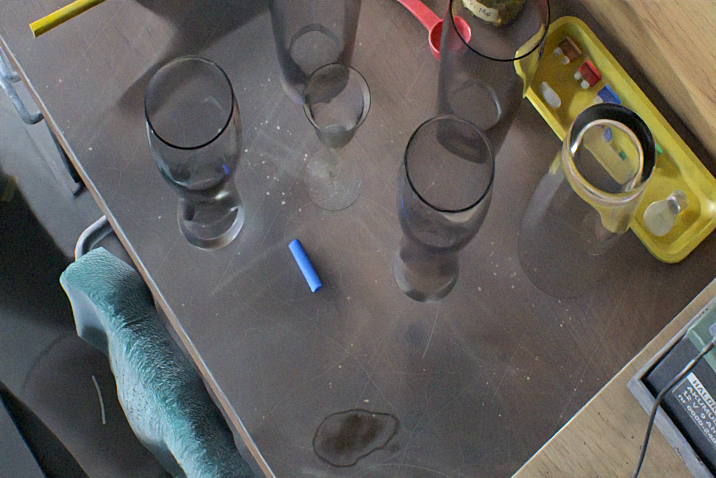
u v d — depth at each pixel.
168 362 0.940
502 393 0.875
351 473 0.849
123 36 0.982
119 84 0.965
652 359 0.855
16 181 1.840
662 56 0.943
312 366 0.878
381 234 0.921
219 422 0.941
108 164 0.937
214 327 0.887
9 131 1.877
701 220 0.932
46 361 1.734
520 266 0.915
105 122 0.951
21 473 0.938
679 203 0.919
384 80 0.974
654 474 0.844
